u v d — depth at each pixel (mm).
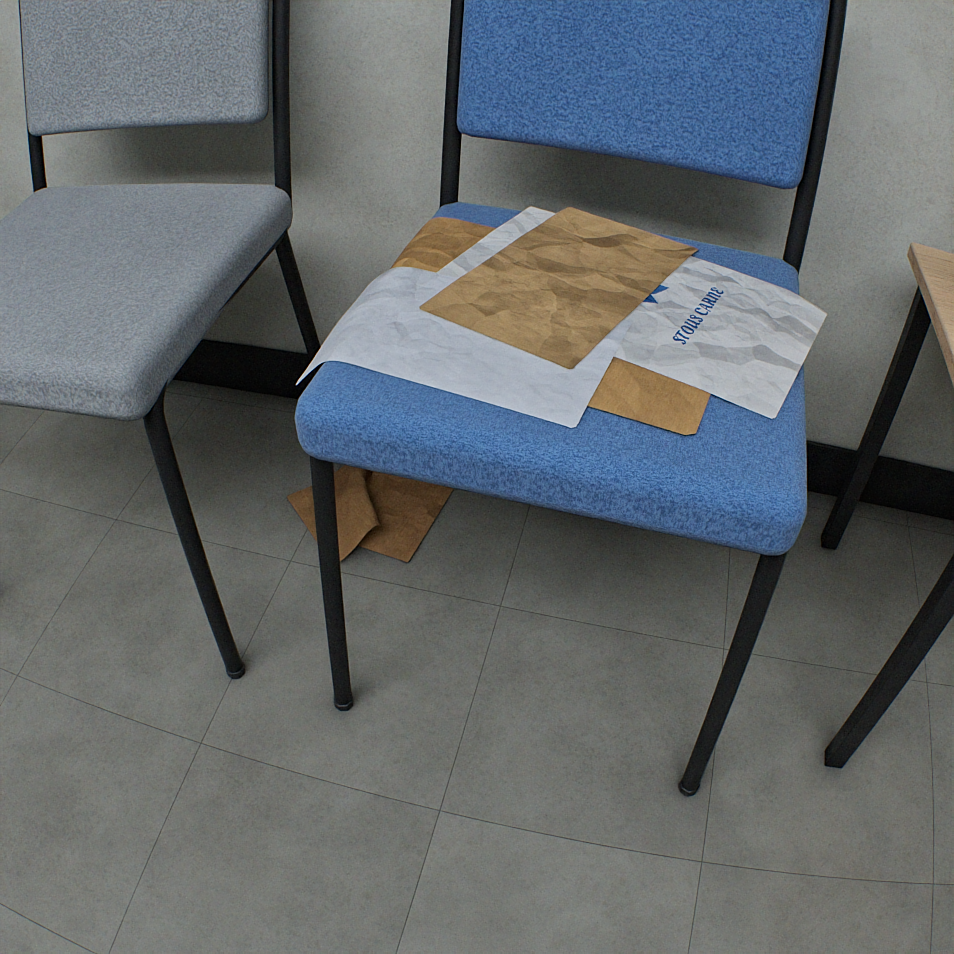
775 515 600
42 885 785
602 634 1082
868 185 919
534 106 806
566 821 895
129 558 1144
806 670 1043
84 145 1124
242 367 1382
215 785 906
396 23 916
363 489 1192
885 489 1238
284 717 978
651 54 743
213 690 999
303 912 804
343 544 1164
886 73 808
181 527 839
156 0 797
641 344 723
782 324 761
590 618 1100
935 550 1198
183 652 1036
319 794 908
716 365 705
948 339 727
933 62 776
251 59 837
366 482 1248
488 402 660
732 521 612
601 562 1170
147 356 715
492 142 1011
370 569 1148
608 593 1131
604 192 1026
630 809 906
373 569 1149
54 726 940
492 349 709
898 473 1210
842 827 881
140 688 992
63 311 758
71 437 1328
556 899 828
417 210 1107
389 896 825
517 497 659
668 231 1043
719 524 618
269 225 922
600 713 998
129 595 1097
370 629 1077
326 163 1081
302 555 1162
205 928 779
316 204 1132
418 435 645
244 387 1414
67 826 845
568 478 629
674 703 1009
